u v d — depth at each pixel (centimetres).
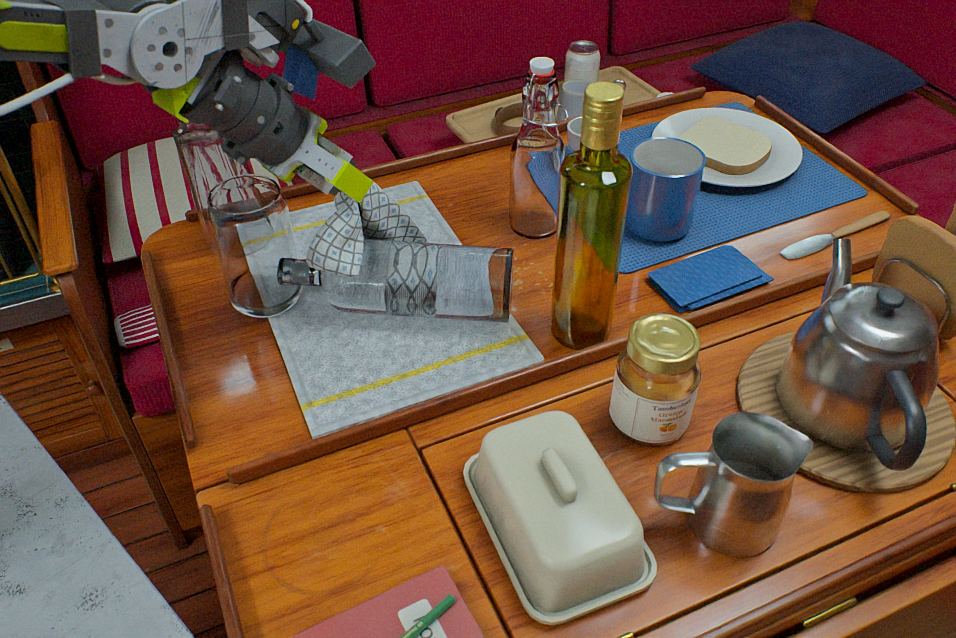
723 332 84.2
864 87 164.6
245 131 66.0
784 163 104.5
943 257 77.7
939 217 146.1
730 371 80.3
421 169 107.0
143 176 140.6
